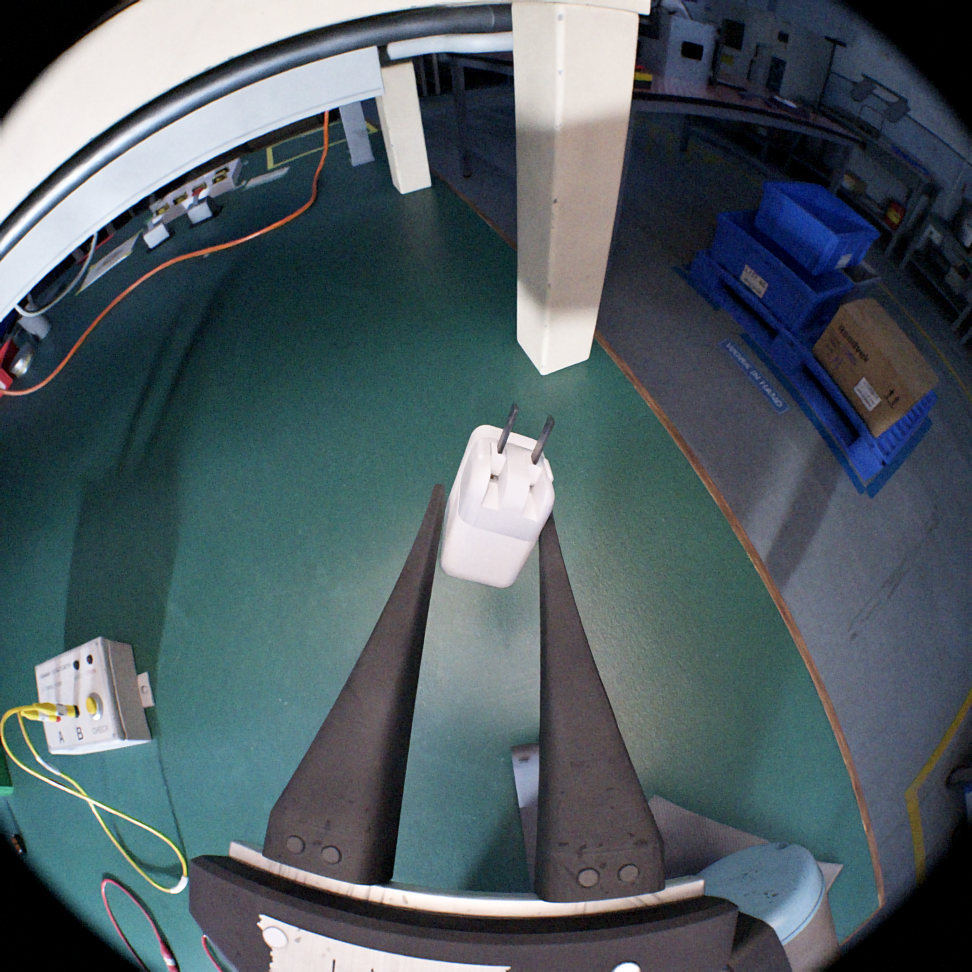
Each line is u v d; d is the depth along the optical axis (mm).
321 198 561
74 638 262
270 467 332
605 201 216
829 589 925
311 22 79
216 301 455
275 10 67
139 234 662
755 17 1213
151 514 319
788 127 968
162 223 568
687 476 306
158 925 128
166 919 136
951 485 1005
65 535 314
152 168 201
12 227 105
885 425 913
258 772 222
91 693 199
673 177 2003
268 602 281
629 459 316
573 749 80
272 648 265
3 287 170
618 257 1576
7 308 187
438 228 476
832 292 1012
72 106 50
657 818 197
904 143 1236
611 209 223
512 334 380
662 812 199
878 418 936
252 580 289
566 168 187
